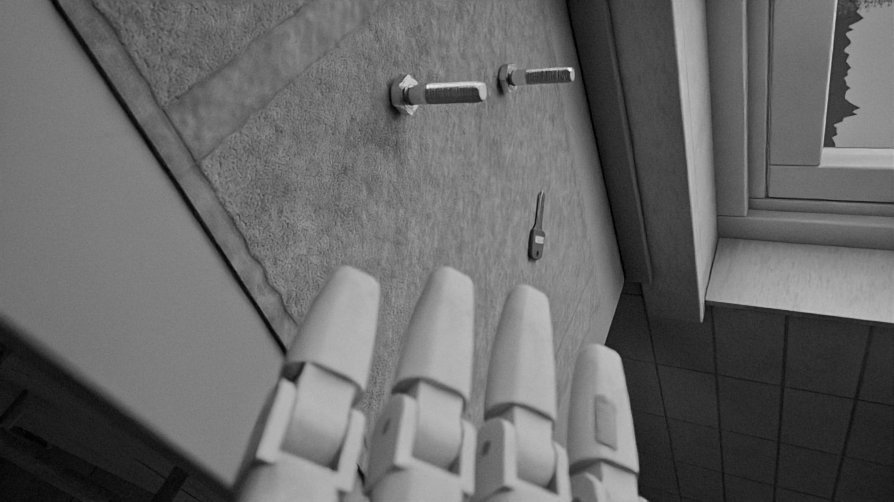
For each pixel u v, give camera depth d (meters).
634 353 0.875
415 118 0.321
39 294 0.175
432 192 0.342
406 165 0.318
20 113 0.166
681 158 0.561
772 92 0.620
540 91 0.454
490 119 0.390
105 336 0.193
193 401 0.223
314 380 0.096
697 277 0.672
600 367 0.135
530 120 0.443
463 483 0.098
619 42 0.500
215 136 0.218
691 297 0.700
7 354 0.268
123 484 1.185
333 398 0.096
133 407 0.203
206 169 0.216
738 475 1.024
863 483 0.885
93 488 0.307
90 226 0.185
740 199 0.718
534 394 0.119
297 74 0.248
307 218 0.261
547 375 0.124
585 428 0.124
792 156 0.664
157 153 0.201
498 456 0.108
